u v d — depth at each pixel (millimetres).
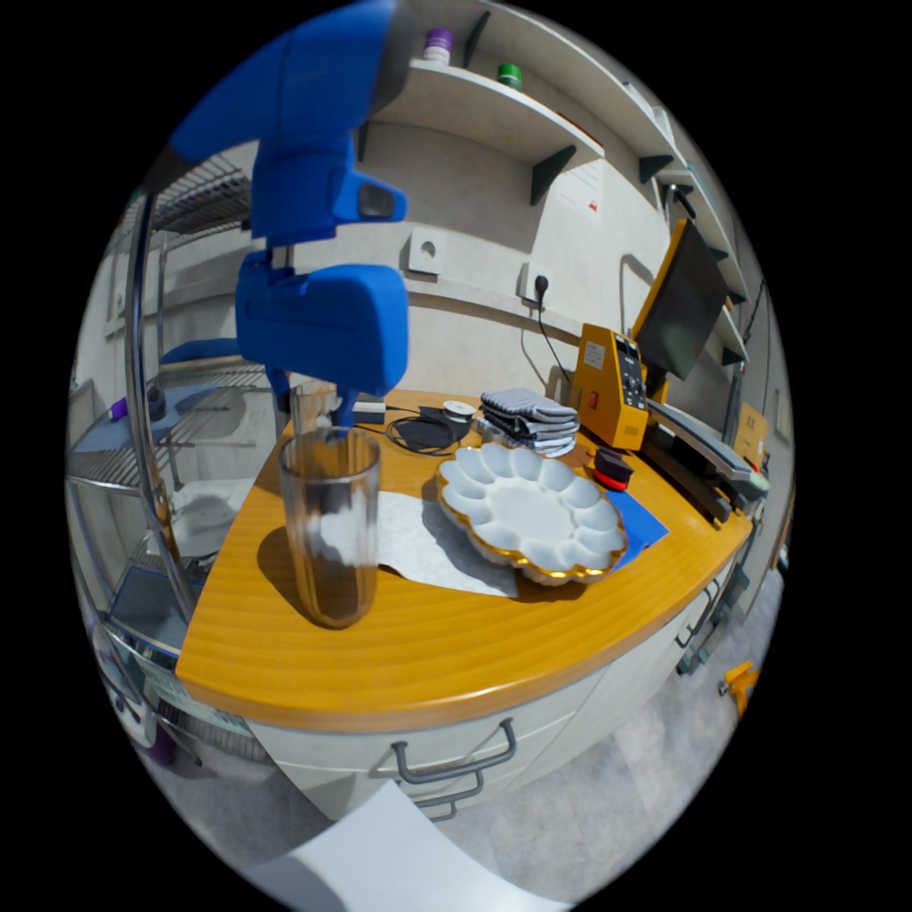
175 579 184
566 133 357
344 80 64
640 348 600
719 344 934
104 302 309
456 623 206
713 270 377
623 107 334
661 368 693
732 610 1068
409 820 167
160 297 417
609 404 576
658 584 247
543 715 294
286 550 234
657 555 292
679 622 379
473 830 517
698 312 490
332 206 152
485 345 734
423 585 233
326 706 138
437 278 624
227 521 533
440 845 148
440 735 244
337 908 72
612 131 493
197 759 415
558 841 438
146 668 299
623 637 195
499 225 618
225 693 121
